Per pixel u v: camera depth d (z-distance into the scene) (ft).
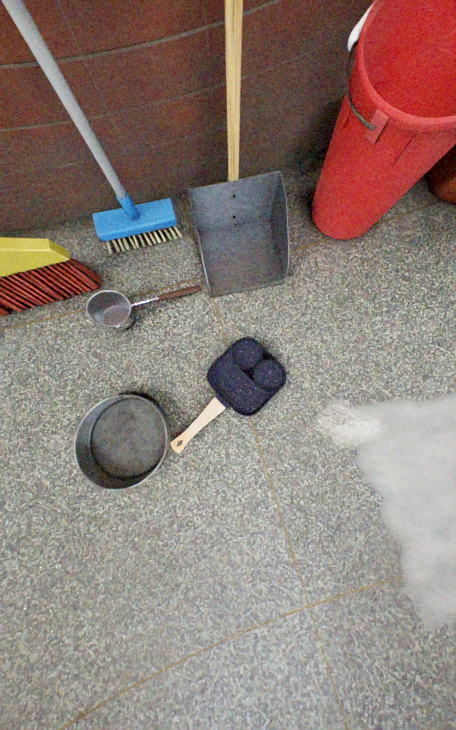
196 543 1.689
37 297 1.909
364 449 1.780
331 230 1.986
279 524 1.703
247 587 1.647
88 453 1.771
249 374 1.863
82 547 1.697
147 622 1.626
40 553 1.697
